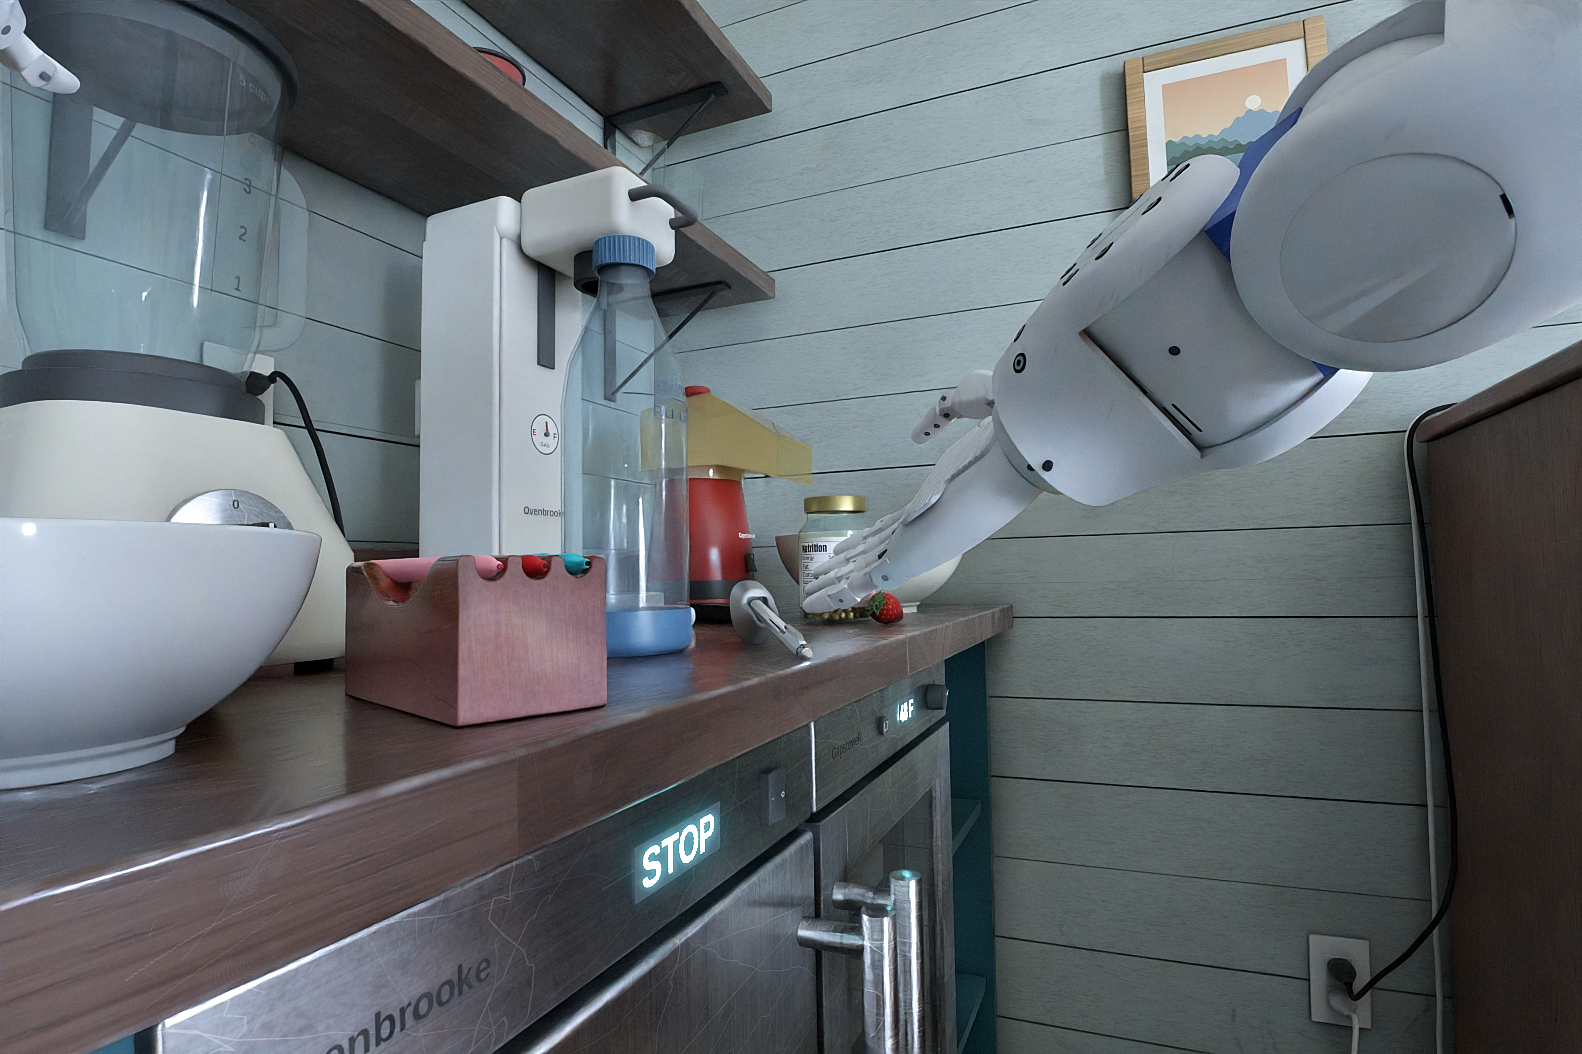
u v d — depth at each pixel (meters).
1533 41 0.178
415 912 0.238
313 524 0.459
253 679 0.431
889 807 0.667
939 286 1.279
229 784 0.205
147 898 0.152
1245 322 0.264
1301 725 1.056
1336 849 1.034
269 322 0.818
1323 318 0.233
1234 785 1.085
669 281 1.255
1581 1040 0.658
